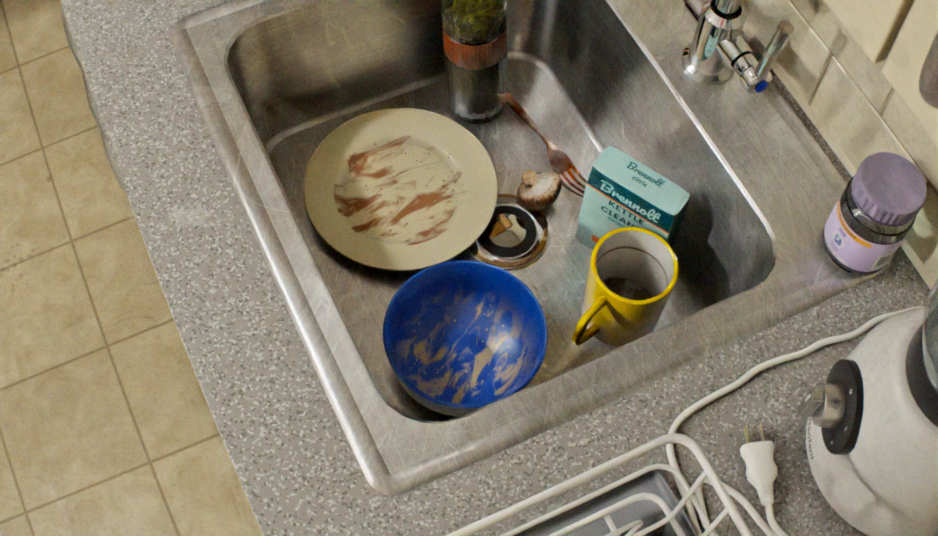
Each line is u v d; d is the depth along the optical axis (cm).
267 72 116.1
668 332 95.9
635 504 88.3
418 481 88.4
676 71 109.6
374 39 119.8
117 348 191.6
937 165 93.2
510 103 127.4
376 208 119.9
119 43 108.1
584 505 88.0
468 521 87.4
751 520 88.5
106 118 103.7
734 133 106.4
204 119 104.0
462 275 111.4
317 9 112.5
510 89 129.1
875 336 83.5
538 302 108.4
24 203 204.5
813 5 101.1
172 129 103.4
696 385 94.0
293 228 98.7
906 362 78.8
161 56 107.5
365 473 88.6
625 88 116.7
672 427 91.5
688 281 118.1
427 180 121.9
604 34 116.7
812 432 89.3
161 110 104.4
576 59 124.3
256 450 89.1
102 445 183.0
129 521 177.1
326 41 116.7
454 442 90.2
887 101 96.7
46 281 196.9
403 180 121.8
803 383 94.5
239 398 91.1
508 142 125.5
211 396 91.1
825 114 106.3
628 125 118.9
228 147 102.2
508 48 130.8
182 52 107.4
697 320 96.6
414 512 87.5
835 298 98.7
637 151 119.1
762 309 97.4
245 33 110.0
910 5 44.3
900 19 44.9
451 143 123.4
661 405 92.9
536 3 125.0
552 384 93.1
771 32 109.3
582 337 109.1
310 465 88.8
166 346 192.4
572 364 113.1
